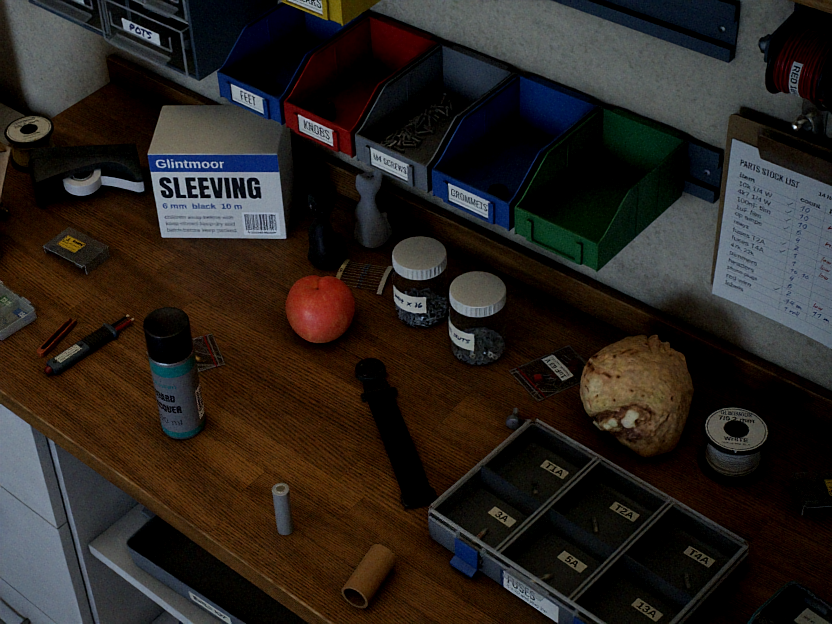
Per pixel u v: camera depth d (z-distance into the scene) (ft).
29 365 6.417
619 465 5.685
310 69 6.180
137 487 5.842
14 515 7.054
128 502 6.990
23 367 6.411
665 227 5.835
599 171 5.778
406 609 5.287
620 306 6.155
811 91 4.638
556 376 6.041
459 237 6.647
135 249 6.934
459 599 5.297
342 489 5.729
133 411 6.150
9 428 6.536
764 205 5.341
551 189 5.630
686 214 5.726
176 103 7.674
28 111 8.918
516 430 5.868
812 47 4.620
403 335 6.331
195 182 6.754
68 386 6.297
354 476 5.772
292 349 6.333
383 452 5.850
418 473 5.725
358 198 7.015
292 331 6.416
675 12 5.271
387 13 6.317
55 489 6.636
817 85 4.585
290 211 6.991
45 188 7.175
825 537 5.344
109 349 6.443
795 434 5.715
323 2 5.637
